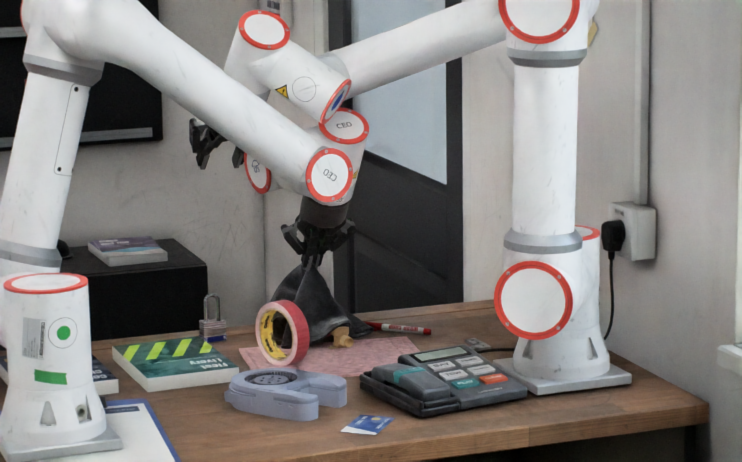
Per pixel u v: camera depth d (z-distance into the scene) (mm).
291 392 2845
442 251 4033
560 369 2947
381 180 4344
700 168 2961
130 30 2676
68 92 2781
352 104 4525
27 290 2660
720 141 2898
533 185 2787
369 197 4428
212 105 2758
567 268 2805
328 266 4720
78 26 2686
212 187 5110
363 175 4454
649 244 3106
